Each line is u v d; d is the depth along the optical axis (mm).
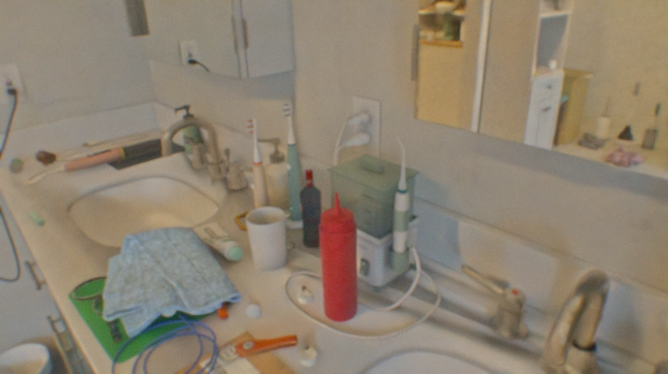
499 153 659
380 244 668
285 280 751
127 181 1233
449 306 684
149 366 587
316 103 936
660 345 545
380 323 655
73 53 1363
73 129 1410
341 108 884
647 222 535
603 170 556
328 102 907
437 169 755
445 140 724
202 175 1190
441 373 650
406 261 676
